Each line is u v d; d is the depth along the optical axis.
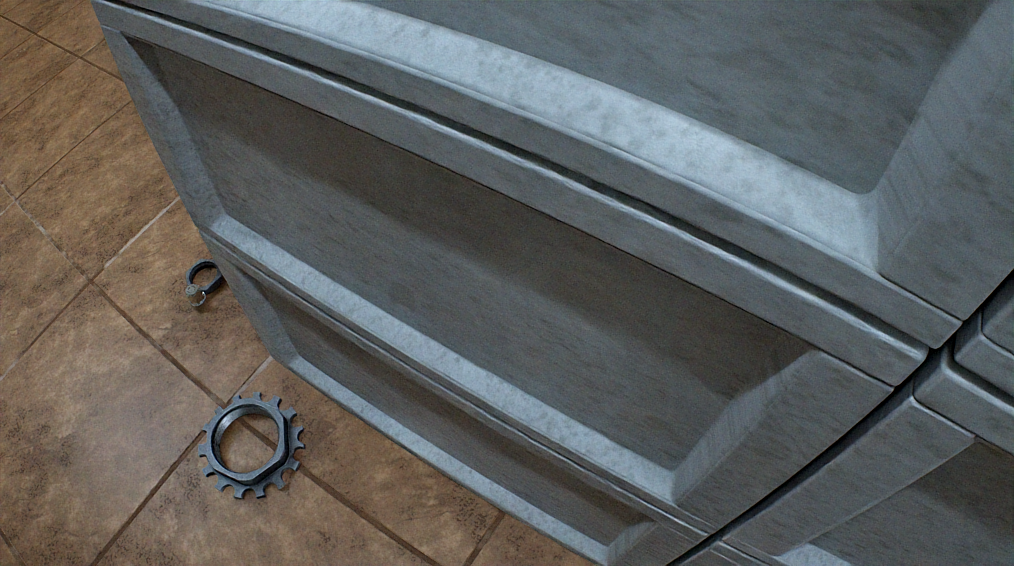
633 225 0.203
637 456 0.363
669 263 0.205
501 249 0.286
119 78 1.089
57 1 1.378
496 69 0.198
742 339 0.233
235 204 0.452
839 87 0.140
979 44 0.102
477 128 0.212
